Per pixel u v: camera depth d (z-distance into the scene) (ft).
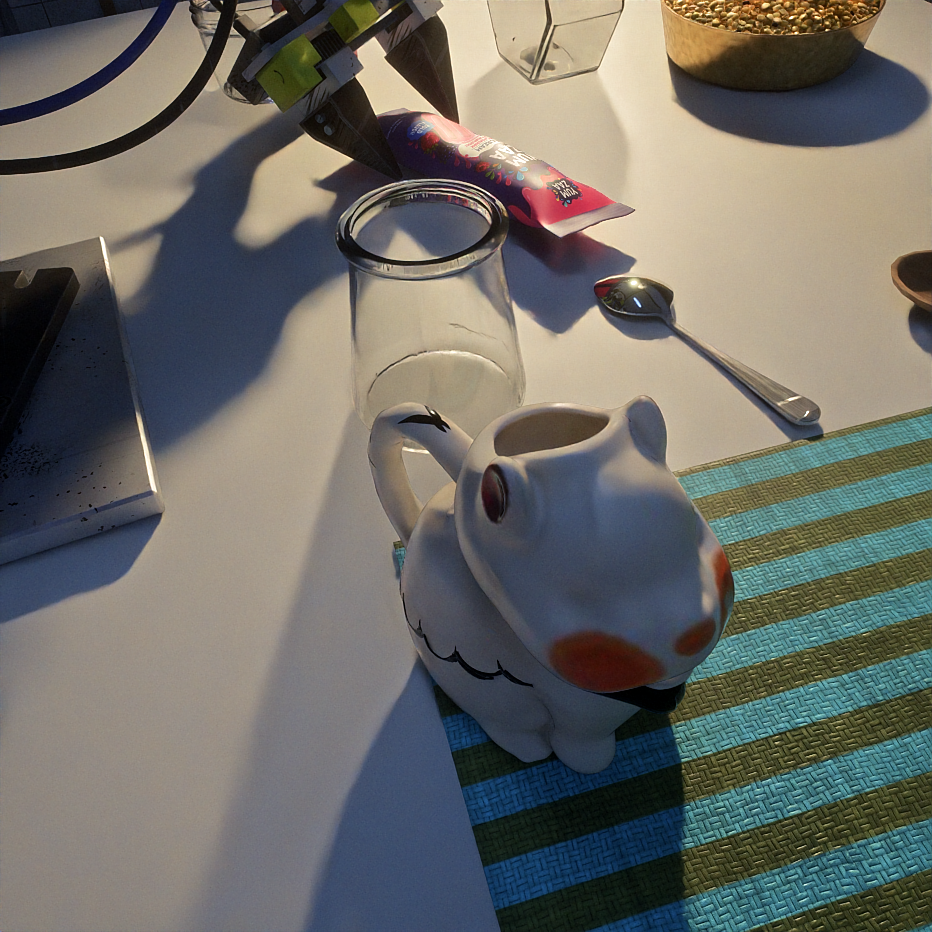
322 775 0.910
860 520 1.089
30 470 1.179
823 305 1.398
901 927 0.775
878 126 1.791
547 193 1.496
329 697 0.971
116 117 2.034
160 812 0.893
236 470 1.222
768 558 1.057
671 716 0.925
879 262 1.469
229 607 1.063
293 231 1.645
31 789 0.918
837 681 0.941
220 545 1.130
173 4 1.221
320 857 0.853
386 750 0.924
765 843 0.831
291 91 1.487
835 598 1.013
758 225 1.567
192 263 1.590
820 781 0.868
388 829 0.867
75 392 1.286
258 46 1.691
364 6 1.556
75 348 1.359
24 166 1.096
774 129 1.808
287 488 1.193
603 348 1.357
